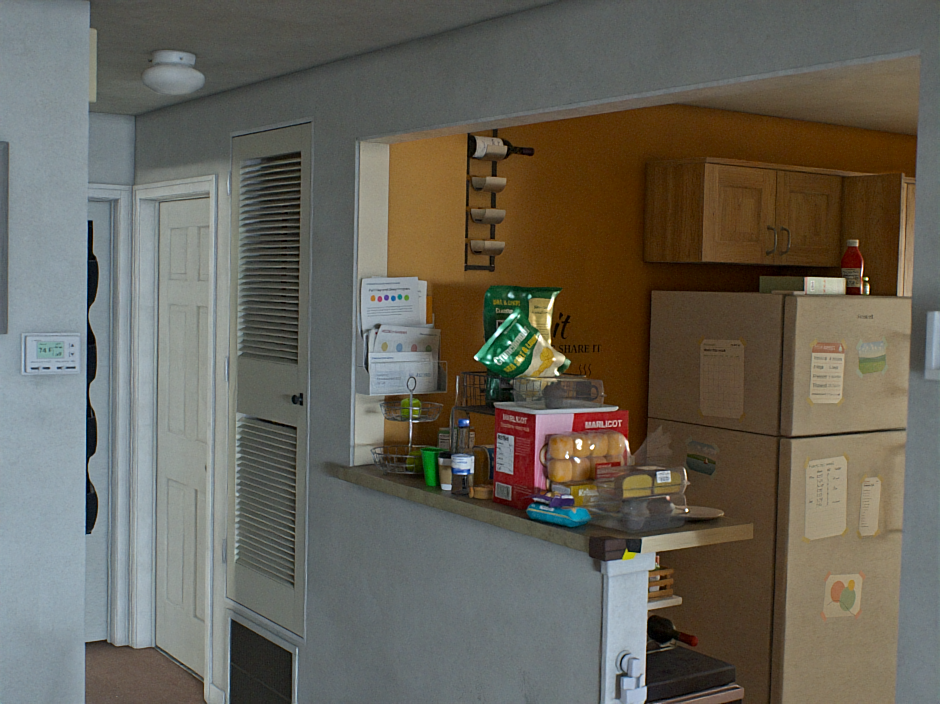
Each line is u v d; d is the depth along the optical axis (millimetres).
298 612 4427
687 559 4745
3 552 3260
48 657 3340
